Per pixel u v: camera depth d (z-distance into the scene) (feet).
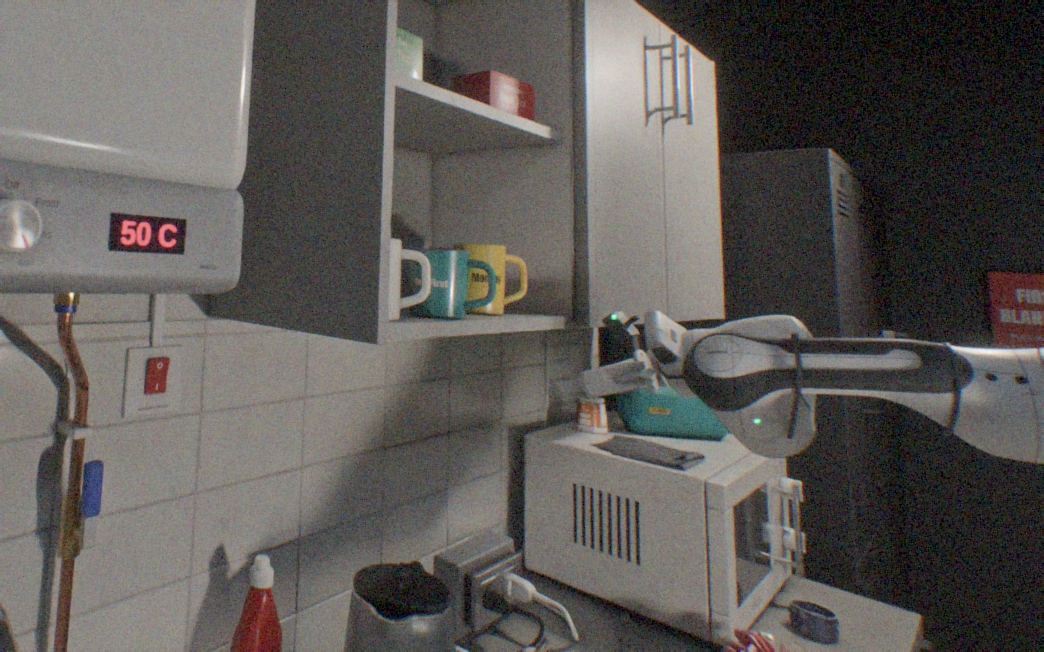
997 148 6.528
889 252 7.005
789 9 7.916
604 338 5.994
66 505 2.408
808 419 2.702
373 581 2.675
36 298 2.518
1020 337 6.178
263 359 3.236
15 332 2.438
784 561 4.252
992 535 6.239
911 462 6.690
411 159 4.142
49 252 1.588
